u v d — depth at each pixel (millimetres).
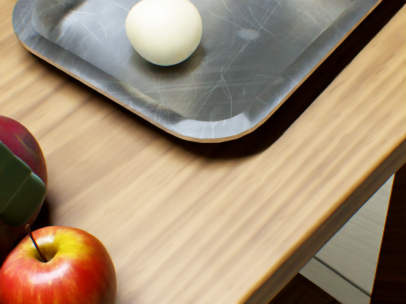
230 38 649
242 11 666
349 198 567
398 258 970
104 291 475
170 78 628
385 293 1031
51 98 623
